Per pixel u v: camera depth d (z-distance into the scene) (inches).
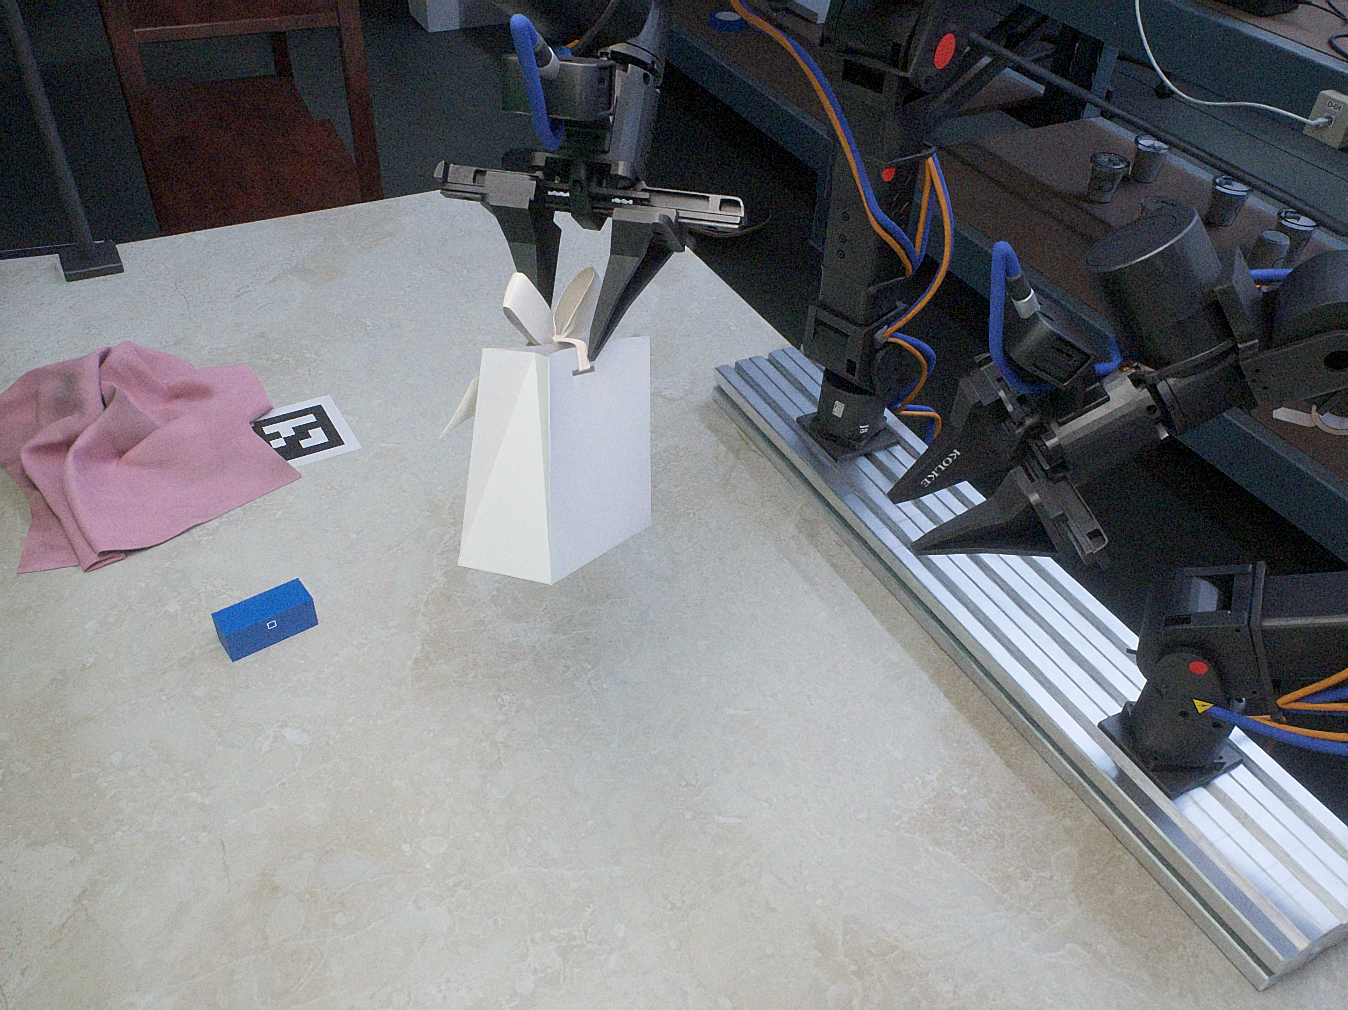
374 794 31.41
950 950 28.83
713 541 39.88
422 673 34.72
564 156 23.59
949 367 105.16
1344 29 72.95
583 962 28.09
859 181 33.26
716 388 45.81
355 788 31.52
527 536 22.93
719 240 121.47
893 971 28.33
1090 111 121.01
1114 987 28.34
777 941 28.76
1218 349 23.97
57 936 27.97
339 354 47.38
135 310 49.07
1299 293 23.29
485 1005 27.17
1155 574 85.35
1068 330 23.66
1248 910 28.36
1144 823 30.36
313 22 59.75
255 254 53.18
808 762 32.95
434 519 40.00
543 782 31.97
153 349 44.74
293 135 73.97
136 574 37.27
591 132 23.54
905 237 34.67
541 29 22.85
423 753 32.51
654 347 49.01
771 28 29.20
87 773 31.48
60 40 153.75
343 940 28.22
